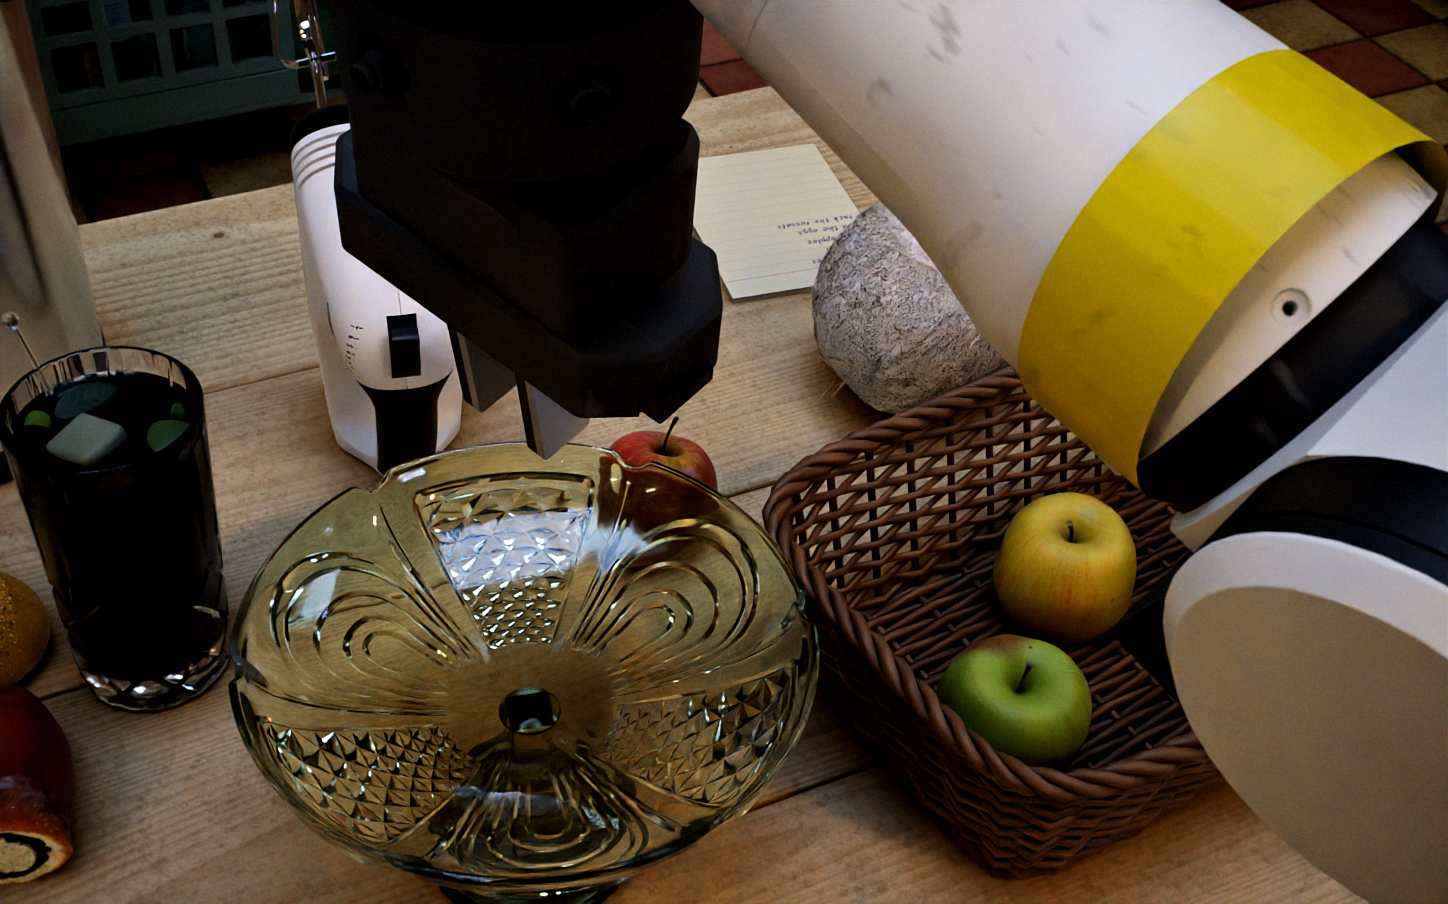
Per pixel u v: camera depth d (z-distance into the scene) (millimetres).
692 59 418
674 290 466
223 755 775
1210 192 280
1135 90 290
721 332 1016
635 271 452
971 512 866
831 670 787
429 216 462
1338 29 2973
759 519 902
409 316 793
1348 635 243
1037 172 294
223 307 1011
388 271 490
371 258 492
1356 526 243
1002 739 742
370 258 493
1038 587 810
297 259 1048
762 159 1147
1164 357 284
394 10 380
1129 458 303
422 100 396
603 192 432
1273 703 266
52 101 2231
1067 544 811
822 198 1116
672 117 421
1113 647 838
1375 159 295
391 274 490
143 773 766
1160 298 283
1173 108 288
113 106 2270
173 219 1072
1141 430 294
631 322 459
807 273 1055
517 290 454
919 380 908
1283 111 285
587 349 452
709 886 737
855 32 303
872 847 755
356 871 734
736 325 1021
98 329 933
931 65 299
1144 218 284
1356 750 258
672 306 463
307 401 953
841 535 815
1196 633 269
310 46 886
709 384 980
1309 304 284
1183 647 274
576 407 466
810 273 1055
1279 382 288
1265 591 250
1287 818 283
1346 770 263
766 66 324
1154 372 286
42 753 721
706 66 2796
